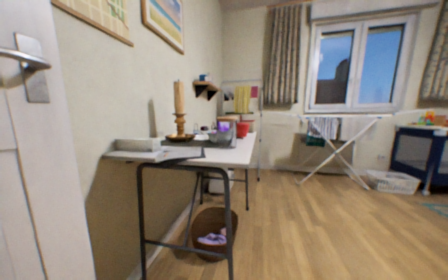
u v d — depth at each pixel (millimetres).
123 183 867
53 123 418
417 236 1333
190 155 656
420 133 2068
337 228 1434
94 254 727
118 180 836
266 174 2753
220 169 701
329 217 1588
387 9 2182
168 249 1224
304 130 2777
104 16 723
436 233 1364
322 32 2533
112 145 793
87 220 690
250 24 2692
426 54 2247
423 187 2217
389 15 2290
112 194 804
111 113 781
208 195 2046
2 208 348
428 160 1957
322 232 1387
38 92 384
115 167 815
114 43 781
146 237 1069
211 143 962
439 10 2143
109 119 772
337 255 1159
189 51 1578
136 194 964
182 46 1392
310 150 2725
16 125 356
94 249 726
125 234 895
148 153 727
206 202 1882
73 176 467
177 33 1302
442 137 1850
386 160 2573
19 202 371
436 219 1545
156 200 1158
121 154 714
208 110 2225
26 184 376
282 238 1323
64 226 452
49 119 410
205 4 1948
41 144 397
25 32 363
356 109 2612
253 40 2722
